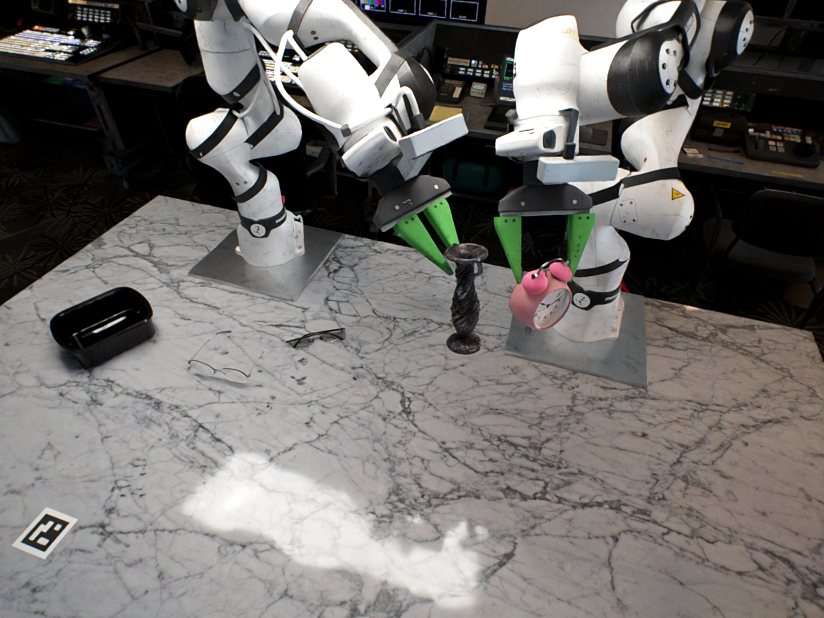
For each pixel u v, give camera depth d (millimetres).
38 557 767
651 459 927
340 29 764
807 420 1004
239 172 1130
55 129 4053
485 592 749
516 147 619
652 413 1006
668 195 886
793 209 1876
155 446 917
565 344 1128
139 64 3023
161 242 1398
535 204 682
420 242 660
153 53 3197
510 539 809
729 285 2773
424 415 986
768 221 1949
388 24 2872
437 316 1203
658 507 857
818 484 899
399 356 1102
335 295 1250
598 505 857
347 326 1168
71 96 3959
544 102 637
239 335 1136
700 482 895
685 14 685
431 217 683
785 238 1968
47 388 1008
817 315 2604
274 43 793
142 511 826
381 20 3139
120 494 846
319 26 760
